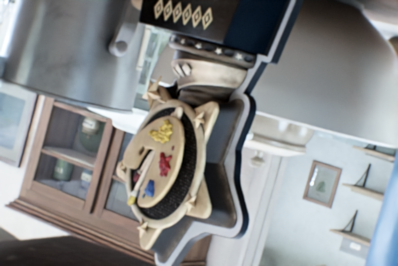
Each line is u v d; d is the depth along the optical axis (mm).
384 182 8554
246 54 547
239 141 552
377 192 8453
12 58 825
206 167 554
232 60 546
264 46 540
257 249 4956
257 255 4973
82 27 807
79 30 807
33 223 5671
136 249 4842
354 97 670
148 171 572
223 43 525
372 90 681
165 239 578
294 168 9035
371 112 678
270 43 541
